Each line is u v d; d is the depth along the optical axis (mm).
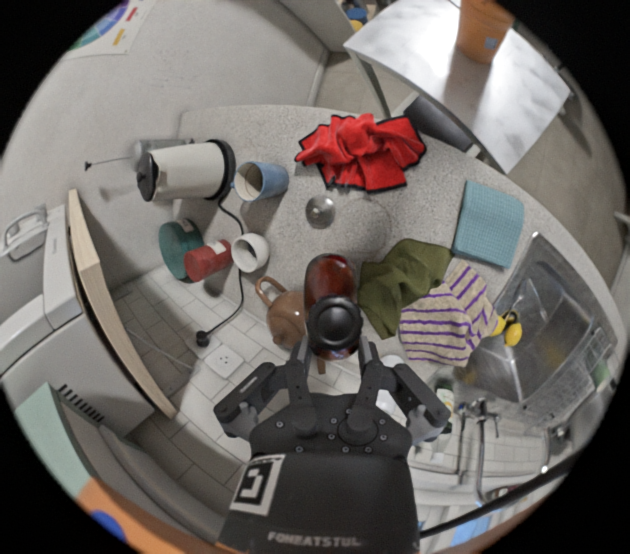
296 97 927
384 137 287
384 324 449
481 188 252
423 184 312
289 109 356
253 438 78
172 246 598
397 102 862
